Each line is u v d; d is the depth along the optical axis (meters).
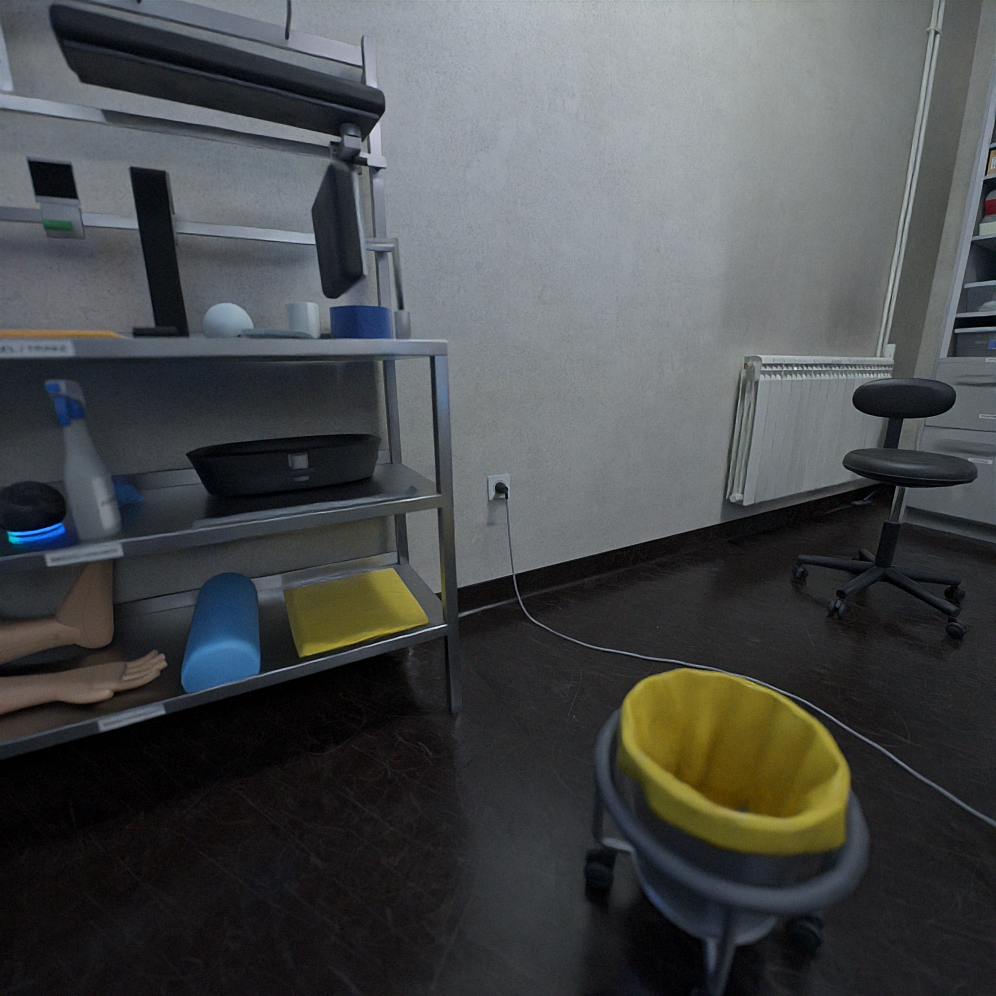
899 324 2.606
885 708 1.137
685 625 1.538
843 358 2.205
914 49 2.100
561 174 1.418
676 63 1.513
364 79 1.074
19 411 0.965
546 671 1.315
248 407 1.173
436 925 0.703
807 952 0.654
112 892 0.743
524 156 1.350
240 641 0.898
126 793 0.929
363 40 1.045
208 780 0.963
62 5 0.678
